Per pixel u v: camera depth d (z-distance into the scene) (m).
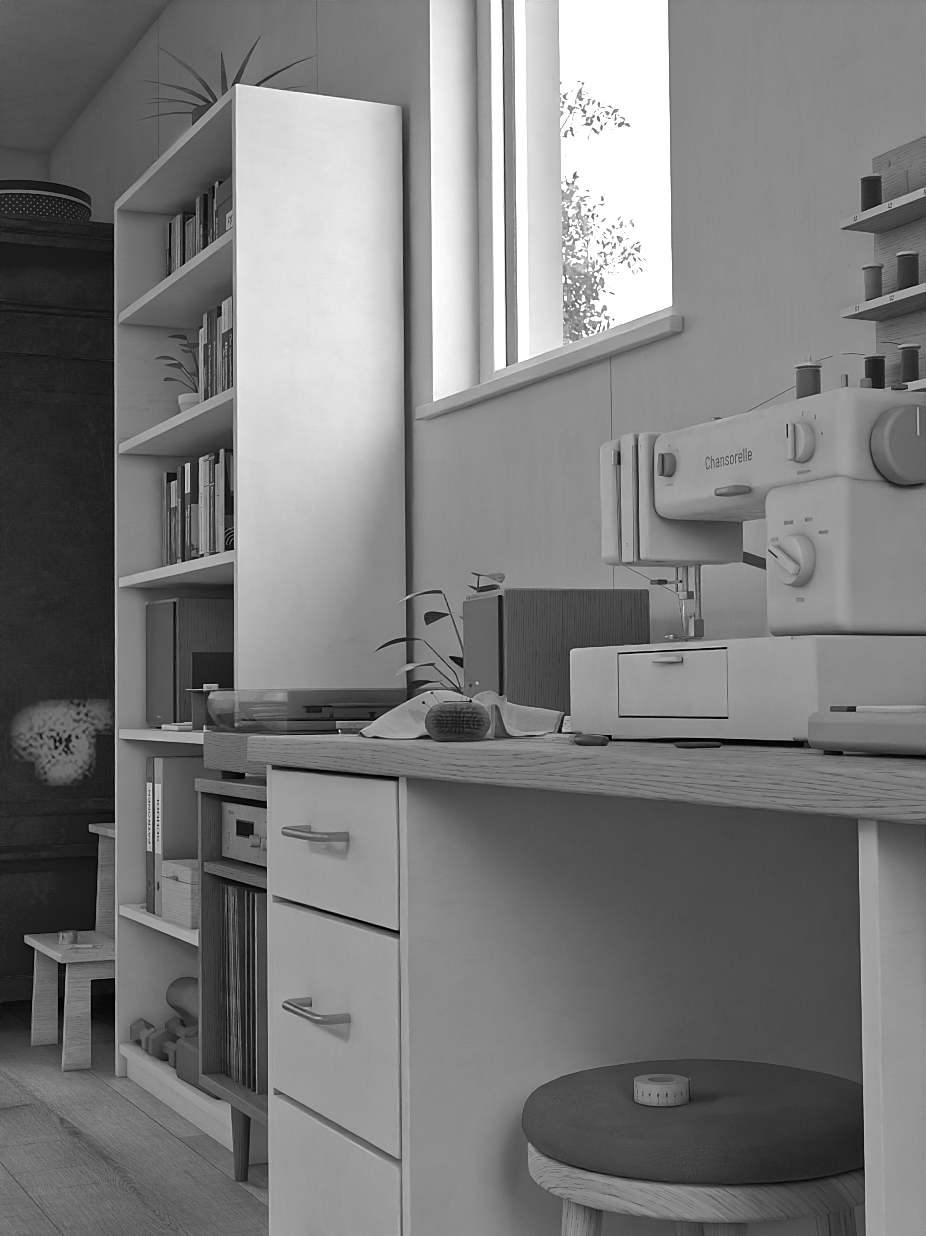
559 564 2.799
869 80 2.120
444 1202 1.711
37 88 5.454
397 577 3.290
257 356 3.197
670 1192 1.443
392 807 1.738
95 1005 4.776
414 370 3.312
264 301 3.207
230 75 4.318
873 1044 1.079
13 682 4.384
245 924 2.957
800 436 1.480
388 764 1.701
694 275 2.458
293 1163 1.977
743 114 2.355
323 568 3.231
